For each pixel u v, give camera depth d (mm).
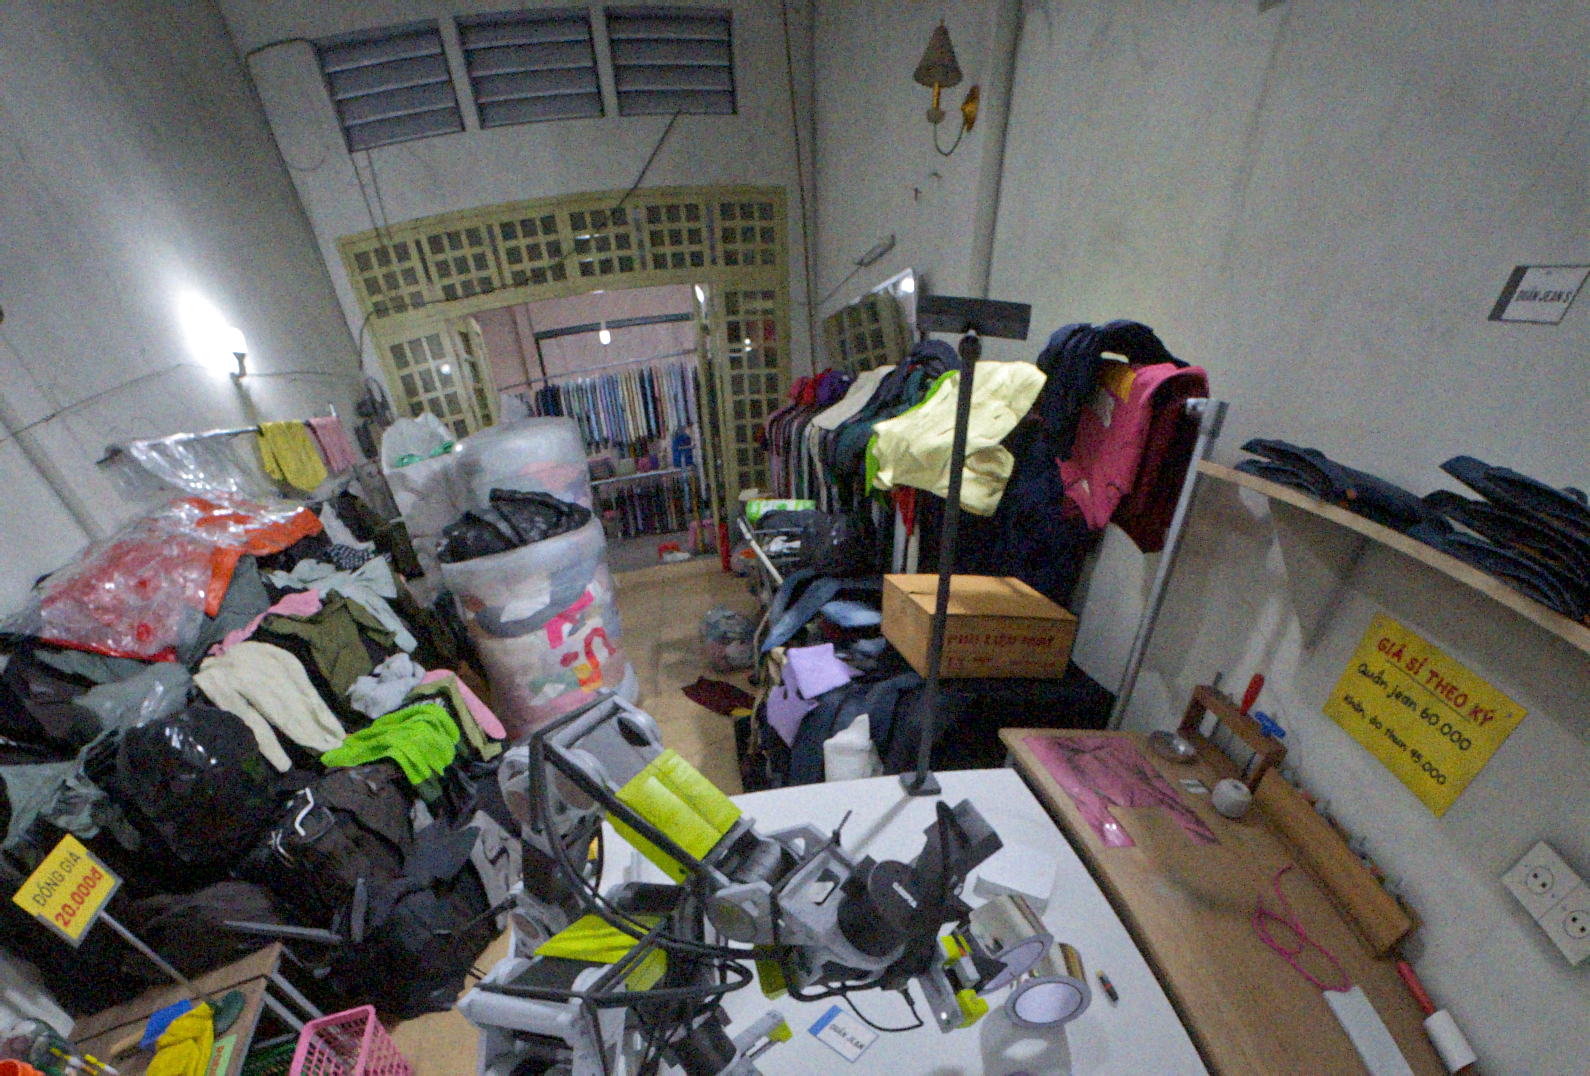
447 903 1544
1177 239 571
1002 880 787
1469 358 336
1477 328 310
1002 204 873
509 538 1579
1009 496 1100
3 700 731
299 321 1519
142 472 1033
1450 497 327
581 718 341
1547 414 299
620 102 1335
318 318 1634
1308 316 474
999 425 943
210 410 1221
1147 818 939
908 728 1191
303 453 1702
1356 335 434
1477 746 563
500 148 1364
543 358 4063
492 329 3642
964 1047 673
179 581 1022
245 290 1175
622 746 360
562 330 3905
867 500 1649
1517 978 594
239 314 1192
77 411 761
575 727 338
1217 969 762
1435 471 446
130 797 803
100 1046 1034
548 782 355
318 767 1478
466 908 1644
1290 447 452
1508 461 361
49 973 966
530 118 1295
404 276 2259
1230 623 955
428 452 1930
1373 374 446
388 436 1732
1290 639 829
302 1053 1254
